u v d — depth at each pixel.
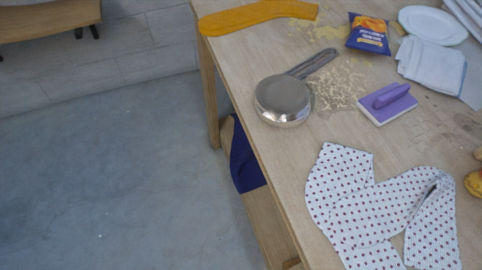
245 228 1.271
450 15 0.698
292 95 0.516
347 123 0.520
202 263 1.188
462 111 0.540
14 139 1.522
